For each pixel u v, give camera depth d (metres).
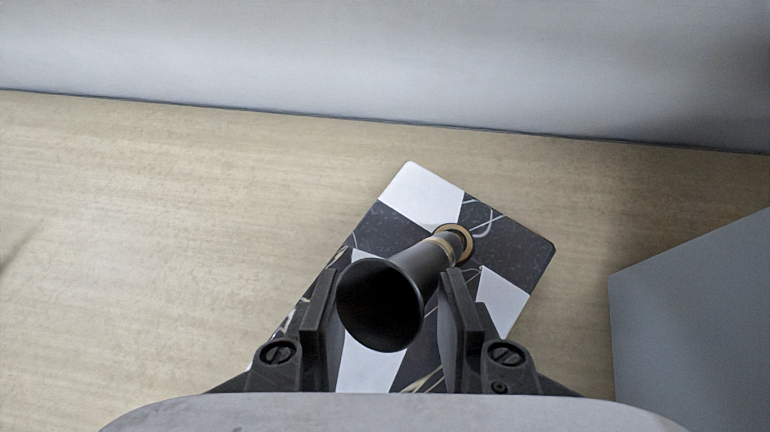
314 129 0.277
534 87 0.225
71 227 0.261
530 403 0.060
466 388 0.098
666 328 0.155
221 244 0.248
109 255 0.251
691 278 0.144
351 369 0.177
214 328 0.228
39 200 0.272
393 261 0.119
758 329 0.113
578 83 0.217
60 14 0.230
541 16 0.181
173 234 0.253
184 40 0.234
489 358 0.091
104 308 0.238
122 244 0.253
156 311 0.234
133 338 0.229
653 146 0.251
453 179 0.253
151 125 0.290
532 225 0.237
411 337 0.110
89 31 0.240
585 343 0.209
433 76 0.230
